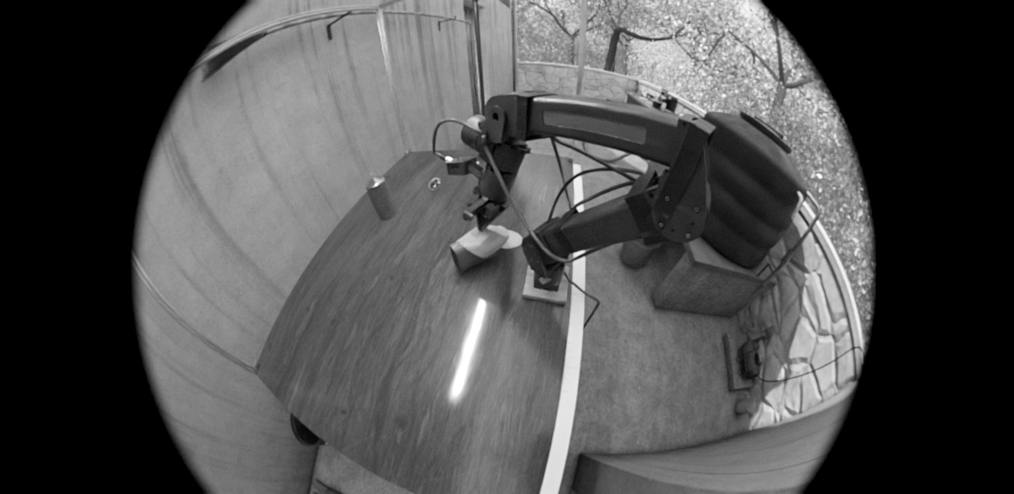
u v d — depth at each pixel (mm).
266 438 465
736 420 756
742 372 889
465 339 438
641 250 1388
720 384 955
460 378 391
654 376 1089
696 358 1105
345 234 650
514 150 315
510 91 4012
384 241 615
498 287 509
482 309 477
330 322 458
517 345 428
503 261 552
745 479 99
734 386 869
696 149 120
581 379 1135
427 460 295
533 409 353
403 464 286
